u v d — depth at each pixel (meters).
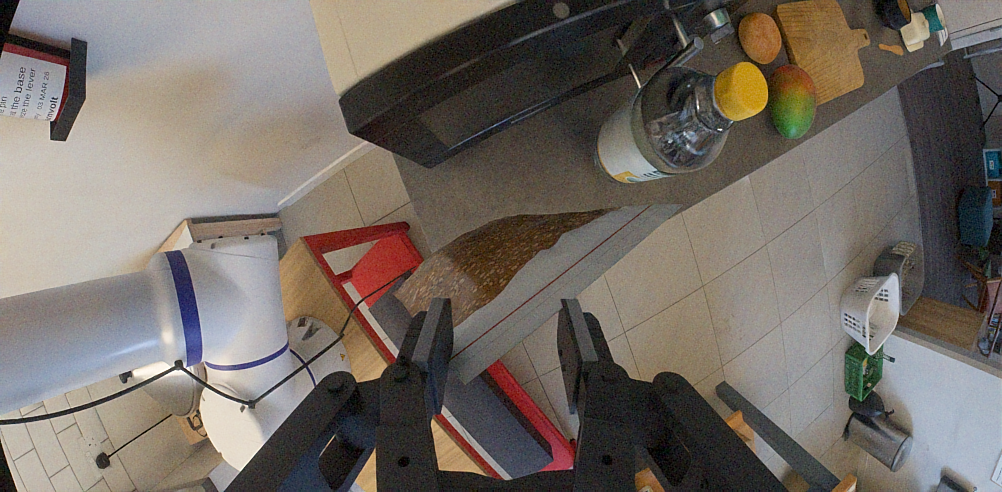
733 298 1.494
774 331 1.535
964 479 0.679
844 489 0.652
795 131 0.437
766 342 1.538
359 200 1.342
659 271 1.453
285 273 0.607
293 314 0.617
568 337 0.111
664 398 0.081
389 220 1.360
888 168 1.493
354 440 0.079
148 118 0.364
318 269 0.611
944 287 1.687
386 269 1.234
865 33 0.462
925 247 1.601
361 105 0.210
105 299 0.184
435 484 0.053
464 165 0.472
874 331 1.419
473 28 0.209
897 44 0.487
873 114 1.443
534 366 1.466
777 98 0.437
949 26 0.476
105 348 0.174
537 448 1.244
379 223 1.358
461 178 0.474
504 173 0.476
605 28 0.250
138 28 0.220
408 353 0.100
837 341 1.590
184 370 0.272
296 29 0.492
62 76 0.119
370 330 0.664
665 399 0.081
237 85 0.505
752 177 1.433
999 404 0.518
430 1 0.203
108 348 0.178
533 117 0.470
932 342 1.073
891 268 1.380
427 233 0.479
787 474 1.688
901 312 1.320
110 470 0.428
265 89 0.583
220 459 0.651
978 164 1.609
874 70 0.491
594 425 0.068
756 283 1.494
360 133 0.222
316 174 1.226
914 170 1.514
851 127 1.441
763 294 1.504
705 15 0.300
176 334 0.263
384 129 0.241
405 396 0.078
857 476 1.798
